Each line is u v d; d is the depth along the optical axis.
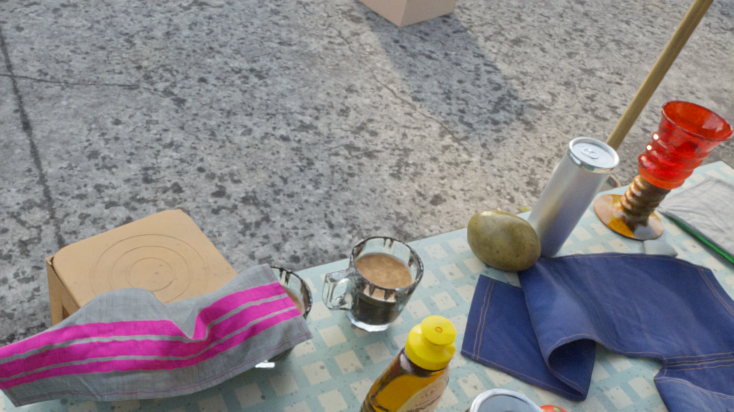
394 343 0.681
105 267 1.066
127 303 0.549
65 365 0.520
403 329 0.696
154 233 1.136
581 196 0.728
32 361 0.516
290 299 0.585
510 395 0.518
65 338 0.518
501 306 0.737
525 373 0.675
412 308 0.719
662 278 0.810
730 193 0.957
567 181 0.725
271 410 0.603
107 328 0.529
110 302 0.547
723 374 0.716
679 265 0.820
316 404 0.615
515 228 0.737
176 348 0.534
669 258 0.821
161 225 1.154
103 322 0.533
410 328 0.699
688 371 0.712
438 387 0.532
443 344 0.482
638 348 0.721
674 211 0.910
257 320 0.559
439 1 2.891
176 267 1.090
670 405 0.664
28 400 0.543
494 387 0.660
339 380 0.638
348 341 0.673
